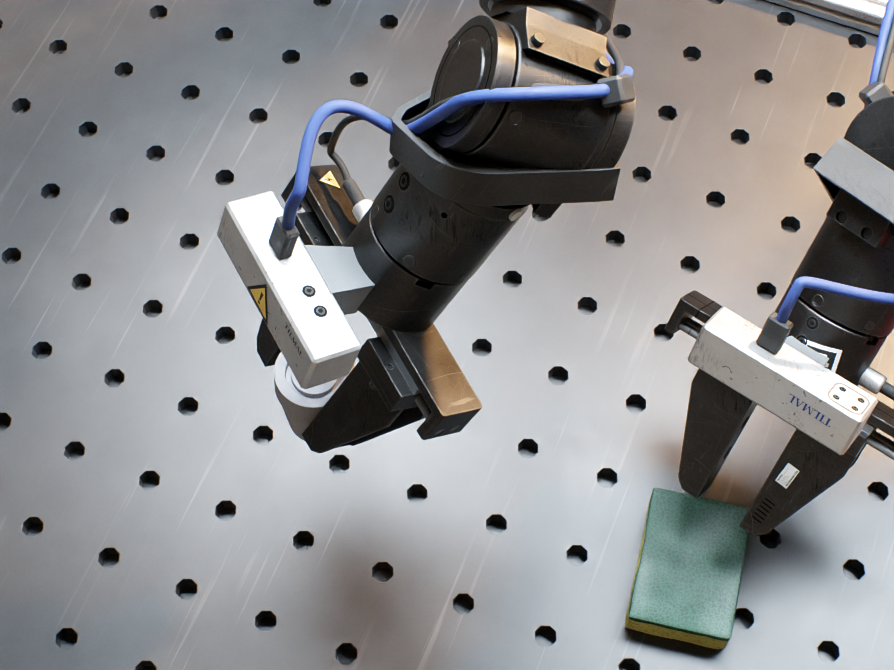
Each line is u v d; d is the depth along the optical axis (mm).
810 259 830
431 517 943
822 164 798
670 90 1076
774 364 787
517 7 673
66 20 1106
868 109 791
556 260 1019
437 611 918
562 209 1036
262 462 960
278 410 975
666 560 906
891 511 943
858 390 789
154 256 1023
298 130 1065
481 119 654
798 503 865
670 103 1071
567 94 654
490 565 930
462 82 671
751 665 903
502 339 995
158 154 1070
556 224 1031
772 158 1052
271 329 716
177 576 929
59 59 1092
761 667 902
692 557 907
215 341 996
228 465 959
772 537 949
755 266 1016
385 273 730
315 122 678
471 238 708
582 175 684
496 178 678
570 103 665
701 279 1012
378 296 738
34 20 1107
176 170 1052
